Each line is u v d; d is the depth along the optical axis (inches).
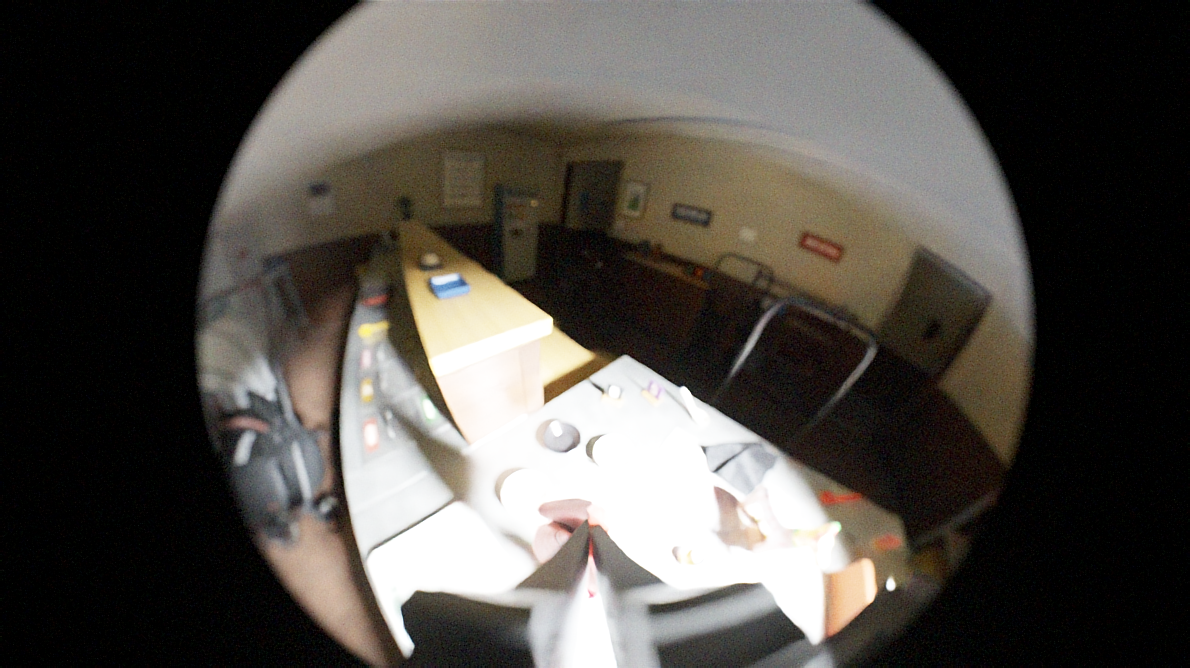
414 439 14.26
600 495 14.91
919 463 32.63
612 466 16.93
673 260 99.34
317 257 47.44
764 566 9.99
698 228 86.55
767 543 10.25
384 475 10.75
